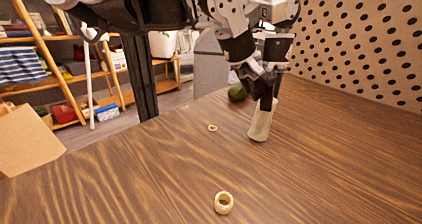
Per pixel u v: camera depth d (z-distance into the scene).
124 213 0.275
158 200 0.296
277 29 0.325
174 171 0.346
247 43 0.258
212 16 0.221
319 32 0.708
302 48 0.775
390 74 0.616
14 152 0.986
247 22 0.244
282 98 0.639
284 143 0.438
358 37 0.634
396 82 0.614
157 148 0.393
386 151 0.442
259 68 0.257
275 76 0.326
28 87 1.200
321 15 0.682
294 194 0.323
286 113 0.556
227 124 0.485
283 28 0.342
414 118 0.588
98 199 0.290
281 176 0.355
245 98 0.617
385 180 0.367
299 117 0.542
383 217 0.302
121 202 0.288
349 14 0.627
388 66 0.612
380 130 0.516
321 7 0.673
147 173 0.338
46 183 0.307
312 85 0.764
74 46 1.354
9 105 1.041
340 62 0.699
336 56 0.700
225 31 0.252
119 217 0.269
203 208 0.290
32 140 1.068
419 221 0.302
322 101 0.644
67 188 0.302
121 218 0.269
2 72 1.043
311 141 0.452
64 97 1.660
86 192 0.298
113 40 1.734
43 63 1.299
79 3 0.233
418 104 0.600
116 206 0.283
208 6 0.210
